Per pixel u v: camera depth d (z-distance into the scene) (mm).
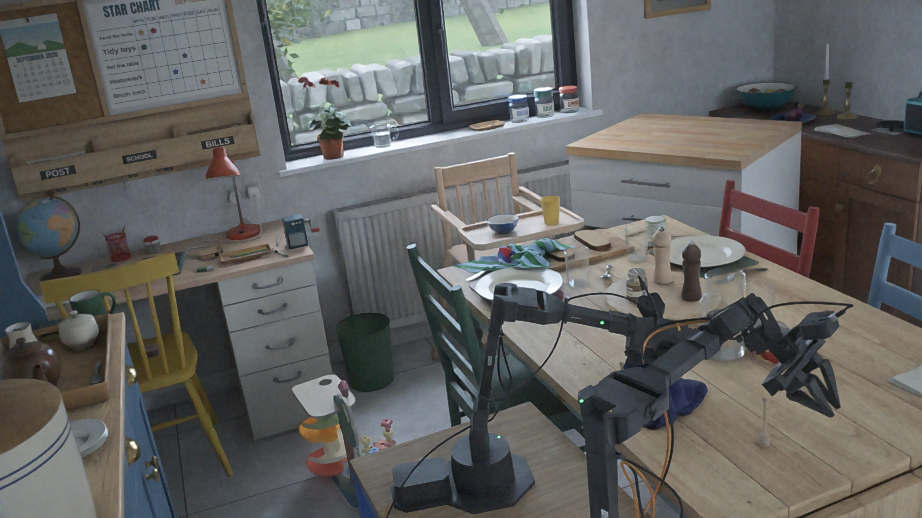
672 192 3210
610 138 3489
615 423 1144
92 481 1536
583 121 3971
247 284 3055
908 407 1706
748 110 4104
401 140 3800
